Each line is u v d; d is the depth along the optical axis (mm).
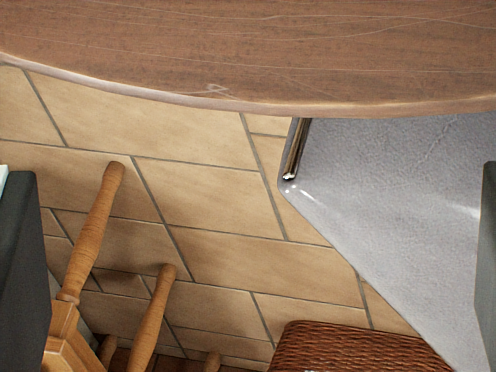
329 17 713
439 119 1241
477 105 668
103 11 753
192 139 2623
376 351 3137
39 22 757
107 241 3139
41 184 2969
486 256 96
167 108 2546
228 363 3611
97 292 3426
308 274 3008
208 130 2576
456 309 1319
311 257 2930
